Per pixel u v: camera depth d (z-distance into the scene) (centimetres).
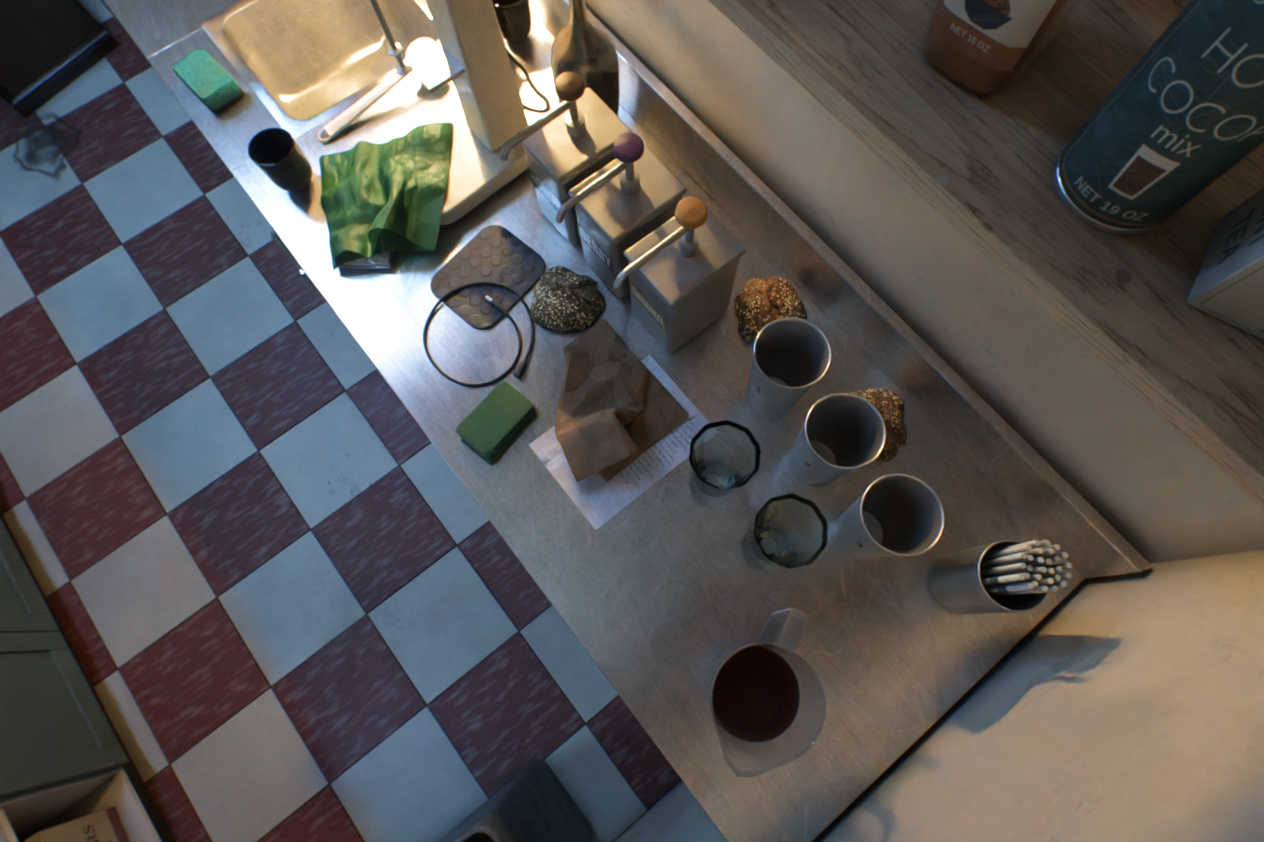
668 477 96.6
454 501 188.3
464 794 166.9
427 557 183.8
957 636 90.0
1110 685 67.4
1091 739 62.1
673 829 135.4
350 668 175.7
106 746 156.5
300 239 108.4
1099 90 43.4
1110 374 70.3
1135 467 75.8
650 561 93.2
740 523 94.6
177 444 193.7
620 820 165.0
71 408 197.2
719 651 89.7
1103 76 43.7
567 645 177.0
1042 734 68.7
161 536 186.1
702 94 99.2
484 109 99.6
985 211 40.8
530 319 103.5
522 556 93.5
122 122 226.6
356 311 104.6
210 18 121.7
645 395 100.0
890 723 87.0
